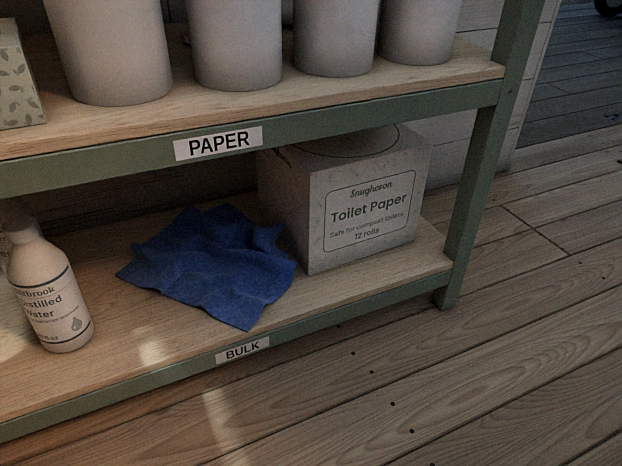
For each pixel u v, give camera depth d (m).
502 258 1.119
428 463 0.723
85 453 0.717
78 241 0.908
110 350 0.708
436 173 1.324
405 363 0.869
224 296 0.797
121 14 0.467
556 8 1.174
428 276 0.887
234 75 0.549
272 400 0.799
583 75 2.196
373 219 0.849
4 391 0.647
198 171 0.989
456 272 0.915
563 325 0.957
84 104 0.519
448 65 0.667
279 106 0.547
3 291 0.797
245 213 1.000
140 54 0.498
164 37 0.528
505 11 0.648
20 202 0.718
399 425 0.771
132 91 0.512
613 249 1.161
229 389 0.814
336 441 0.746
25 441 0.729
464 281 1.051
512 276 1.071
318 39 0.586
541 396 0.824
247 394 0.807
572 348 0.911
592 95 1.994
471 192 0.802
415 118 0.647
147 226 0.953
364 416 0.782
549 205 1.309
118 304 0.782
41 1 0.710
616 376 0.863
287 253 0.893
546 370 0.868
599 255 1.140
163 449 0.726
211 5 0.505
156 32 0.506
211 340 0.729
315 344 0.897
